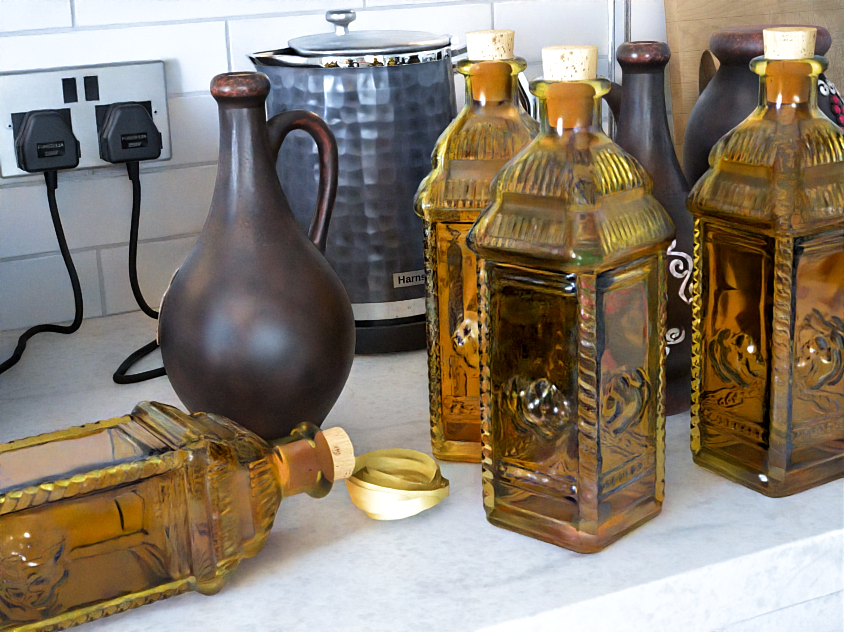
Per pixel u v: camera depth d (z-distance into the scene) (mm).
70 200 1167
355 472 843
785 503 775
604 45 1362
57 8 1126
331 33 1099
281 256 788
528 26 1320
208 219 801
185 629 662
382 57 1027
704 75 1423
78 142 1126
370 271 1061
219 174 795
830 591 747
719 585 710
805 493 787
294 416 800
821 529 741
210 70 1194
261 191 791
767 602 728
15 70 1119
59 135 1115
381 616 667
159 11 1164
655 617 696
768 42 752
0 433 931
